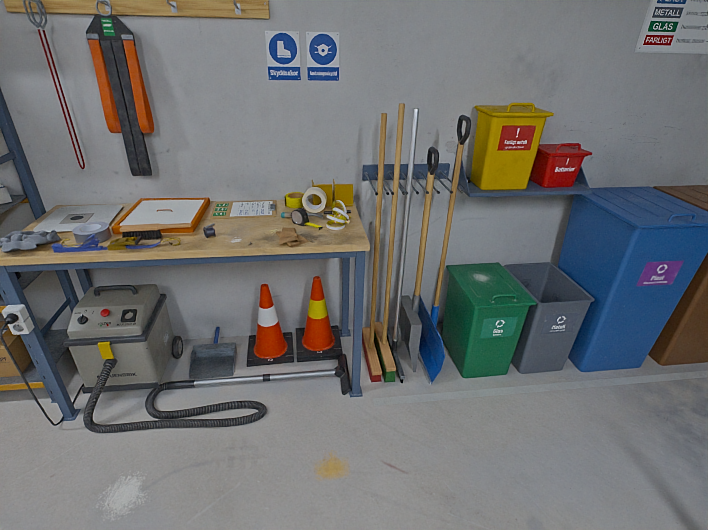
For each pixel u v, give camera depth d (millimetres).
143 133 1962
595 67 2073
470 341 2186
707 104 2244
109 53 1725
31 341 1796
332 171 2167
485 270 2358
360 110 2034
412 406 2146
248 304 2507
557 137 2230
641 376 2368
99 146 1966
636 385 2306
